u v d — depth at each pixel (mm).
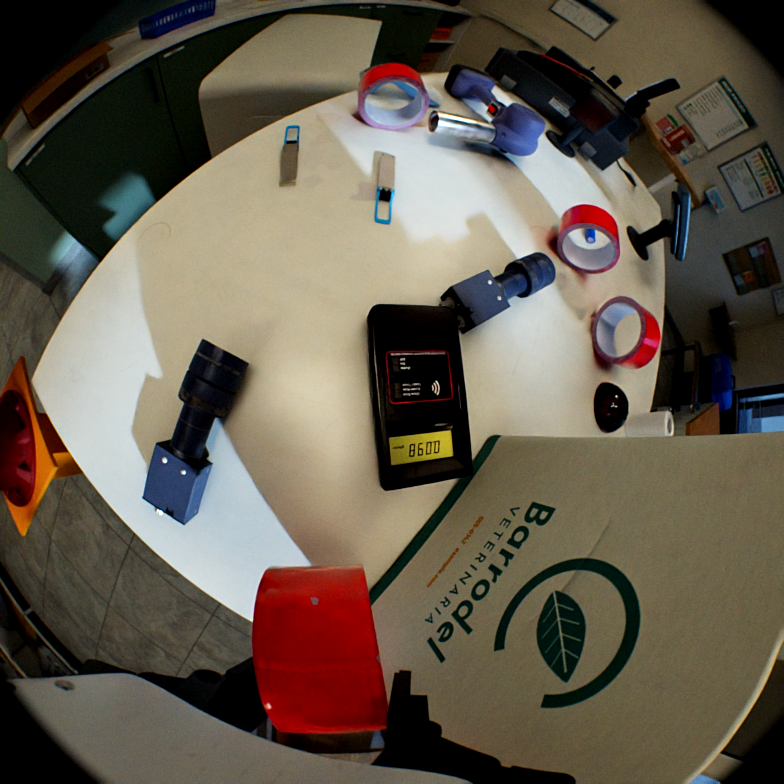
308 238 242
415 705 64
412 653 134
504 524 174
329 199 253
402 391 228
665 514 86
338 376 241
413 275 273
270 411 220
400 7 563
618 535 101
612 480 127
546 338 323
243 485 206
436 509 257
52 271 564
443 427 240
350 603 94
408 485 220
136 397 178
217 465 200
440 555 199
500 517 182
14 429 134
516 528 162
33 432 171
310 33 317
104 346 166
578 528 124
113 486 159
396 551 241
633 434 352
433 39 1042
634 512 102
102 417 161
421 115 265
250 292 221
